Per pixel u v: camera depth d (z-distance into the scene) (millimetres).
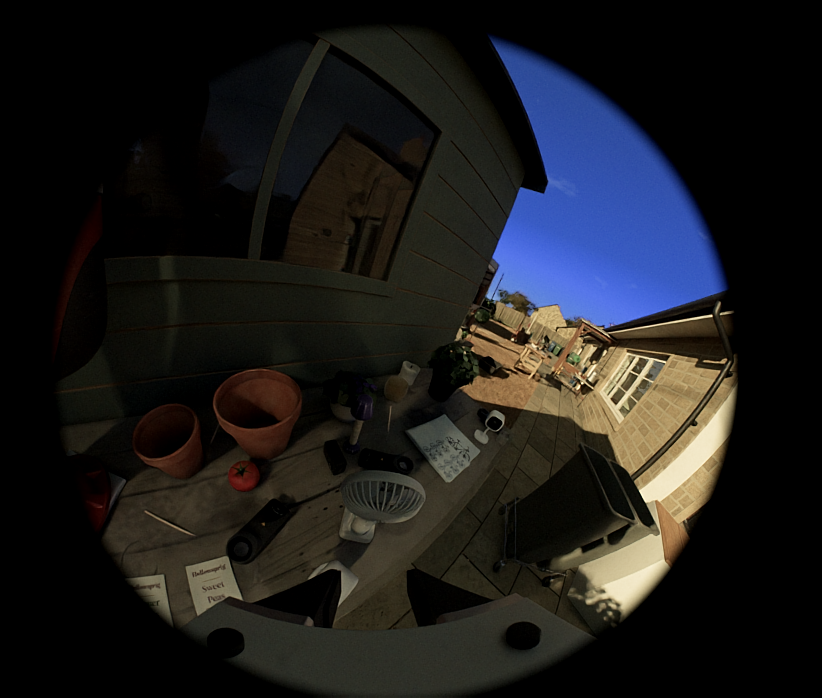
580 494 620
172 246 683
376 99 423
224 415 267
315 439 421
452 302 786
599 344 5851
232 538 168
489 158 420
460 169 406
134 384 217
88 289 52
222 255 941
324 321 478
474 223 576
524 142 386
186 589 89
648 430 1161
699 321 626
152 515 134
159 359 245
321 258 1424
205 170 559
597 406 3057
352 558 234
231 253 975
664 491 638
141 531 106
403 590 645
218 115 379
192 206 639
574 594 526
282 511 244
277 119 586
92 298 59
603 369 3938
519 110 259
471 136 340
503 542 968
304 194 1033
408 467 406
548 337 14970
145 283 172
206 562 136
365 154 1045
